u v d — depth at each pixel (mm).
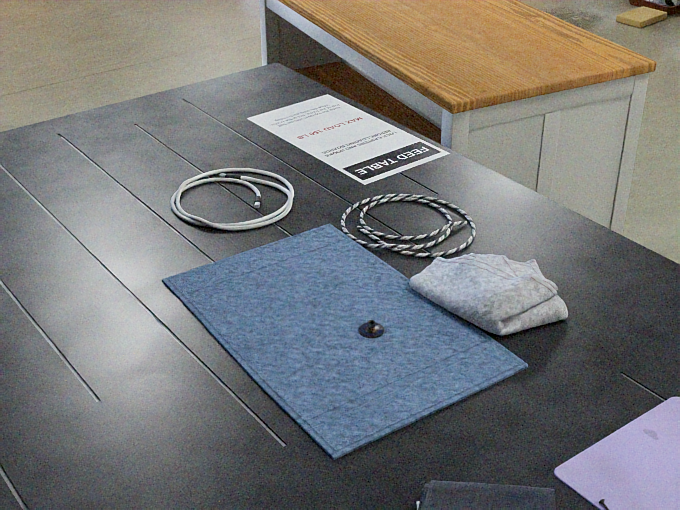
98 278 1618
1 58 5226
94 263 1659
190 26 5674
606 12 5856
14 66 5119
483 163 2456
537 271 1586
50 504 1181
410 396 1345
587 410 1324
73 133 2123
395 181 1916
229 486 1205
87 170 1966
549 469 1227
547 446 1263
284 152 2034
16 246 1709
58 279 1616
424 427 1296
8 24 5726
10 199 1861
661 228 3607
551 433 1284
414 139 2085
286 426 1299
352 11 2924
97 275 1626
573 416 1313
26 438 1282
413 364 1406
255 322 1499
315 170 1960
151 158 2013
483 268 1533
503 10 2924
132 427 1300
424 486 1164
